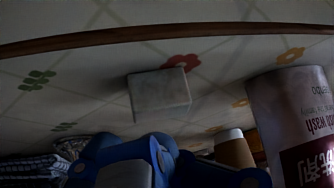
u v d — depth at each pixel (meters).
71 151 0.274
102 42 0.134
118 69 0.159
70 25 0.131
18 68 0.132
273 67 0.204
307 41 0.172
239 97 0.257
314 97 0.204
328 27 0.169
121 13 0.138
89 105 0.200
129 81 0.164
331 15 0.172
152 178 0.068
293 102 0.197
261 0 0.160
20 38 0.125
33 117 0.199
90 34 0.133
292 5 0.165
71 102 0.188
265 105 0.205
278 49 0.175
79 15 0.133
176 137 0.361
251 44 0.162
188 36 0.145
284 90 0.202
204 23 0.147
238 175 0.097
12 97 0.160
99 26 0.135
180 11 0.145
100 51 0.137
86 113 0.214
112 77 0.167
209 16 0.148
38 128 0.225
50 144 0.280
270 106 0.202
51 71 0.144
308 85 0.207
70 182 0.122
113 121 0.246
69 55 0.134
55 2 0.133
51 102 0.181
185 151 0.117
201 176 0.103
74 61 0.140
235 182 0.095
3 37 0.123
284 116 0.195
